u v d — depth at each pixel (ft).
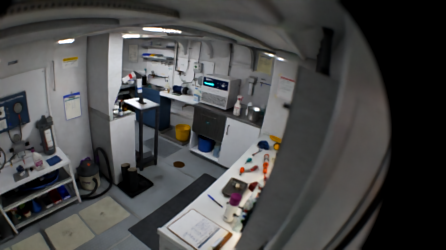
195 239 3.206
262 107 8.837
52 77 5.898
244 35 3.964
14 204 4.645
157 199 7.901
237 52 9.272
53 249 4.827
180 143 12.138
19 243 4.454
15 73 4.604
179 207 7.567
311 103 1.327
